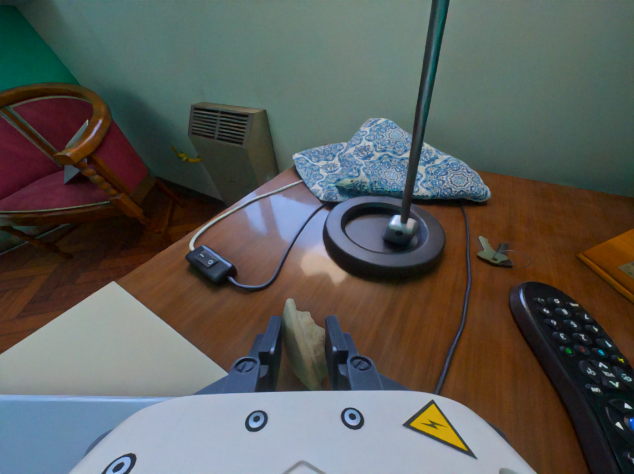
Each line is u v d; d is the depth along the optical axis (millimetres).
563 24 293
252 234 283
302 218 305
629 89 306
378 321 192
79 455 123
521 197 324
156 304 212
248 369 84
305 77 523
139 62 783
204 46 598
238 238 278
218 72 641
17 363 174
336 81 494
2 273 1083
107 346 181
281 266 242
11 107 884
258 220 305
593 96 327
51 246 1046
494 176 373
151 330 190
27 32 955
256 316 199
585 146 371
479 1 313
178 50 653
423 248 225
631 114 321
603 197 317
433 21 111
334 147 412
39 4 818
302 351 105
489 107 396
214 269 221
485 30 331
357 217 295
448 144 476
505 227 277
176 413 51
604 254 213
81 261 1126
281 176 400
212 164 841
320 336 134
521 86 356
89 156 736
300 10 427
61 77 1089
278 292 217
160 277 236
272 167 808
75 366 170
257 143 685
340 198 313
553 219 285
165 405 54
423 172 323
